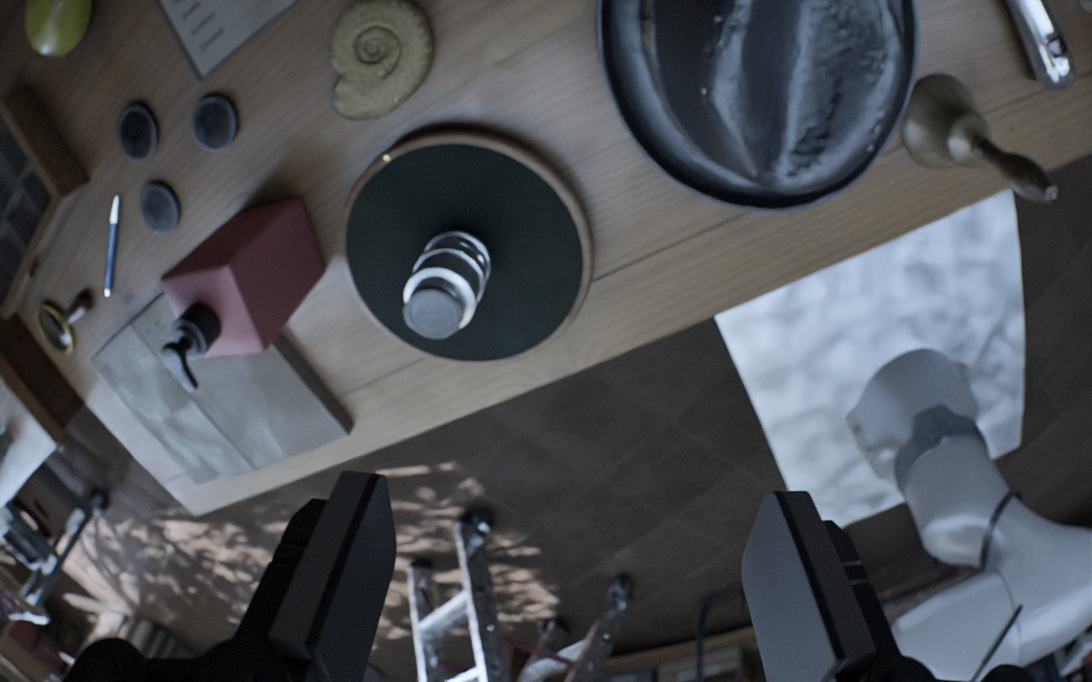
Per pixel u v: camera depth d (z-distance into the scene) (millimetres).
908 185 402
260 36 388
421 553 2101
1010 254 505
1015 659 314
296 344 565
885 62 250
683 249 465
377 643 2678
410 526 2005
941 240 515
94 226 505
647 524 1862
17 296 526
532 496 1832
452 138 405
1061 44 263
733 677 2233
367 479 90
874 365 616
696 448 1644
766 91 284
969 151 319
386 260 468
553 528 1918
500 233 445
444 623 1847
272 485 710
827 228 436
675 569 2003
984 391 617
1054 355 1303
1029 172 248
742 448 1628
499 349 508
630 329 514
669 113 383
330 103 420
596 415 1608
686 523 1843
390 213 444
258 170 458
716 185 422
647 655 2214
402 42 373
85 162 459
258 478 706
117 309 569
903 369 590
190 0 362
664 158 413
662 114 401
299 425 606
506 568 2093
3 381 574
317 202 472
